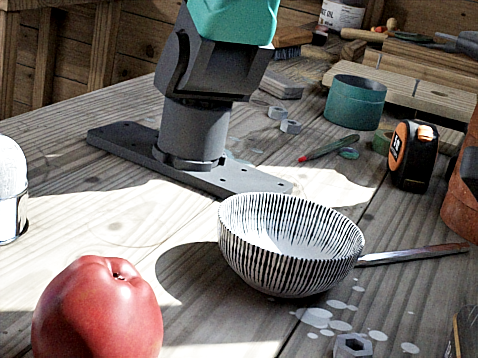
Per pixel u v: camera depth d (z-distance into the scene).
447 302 0.530
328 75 1.020
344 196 0.689
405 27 1.750
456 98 1.049
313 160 0.771
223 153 0.675
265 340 0.436
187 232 0.551
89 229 0.524
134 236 0.528
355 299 0.506
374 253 0.566
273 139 0.812
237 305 0.467
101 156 0.661
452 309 0.521
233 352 0.418
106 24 1.921
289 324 0.458
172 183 0.635
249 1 0.551
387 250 0.594
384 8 1.750
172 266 0.497
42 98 2.124
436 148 0.728
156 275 0.482
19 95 2.203
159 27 1.976
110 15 1.910
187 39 0.590
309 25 1.684
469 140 0.655
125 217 0.554
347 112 0.910
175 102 0.628
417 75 1.191
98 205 0.564
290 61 1.244
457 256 0.611
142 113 0.804
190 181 0.634
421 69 1.186
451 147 0.886
